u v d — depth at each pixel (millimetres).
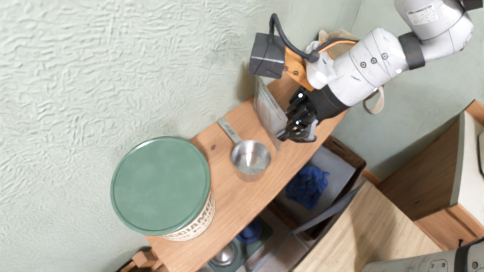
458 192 427
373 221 395
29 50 151
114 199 251
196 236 342
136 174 276
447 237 490
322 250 368
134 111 321
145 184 268
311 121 320
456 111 685
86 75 224
